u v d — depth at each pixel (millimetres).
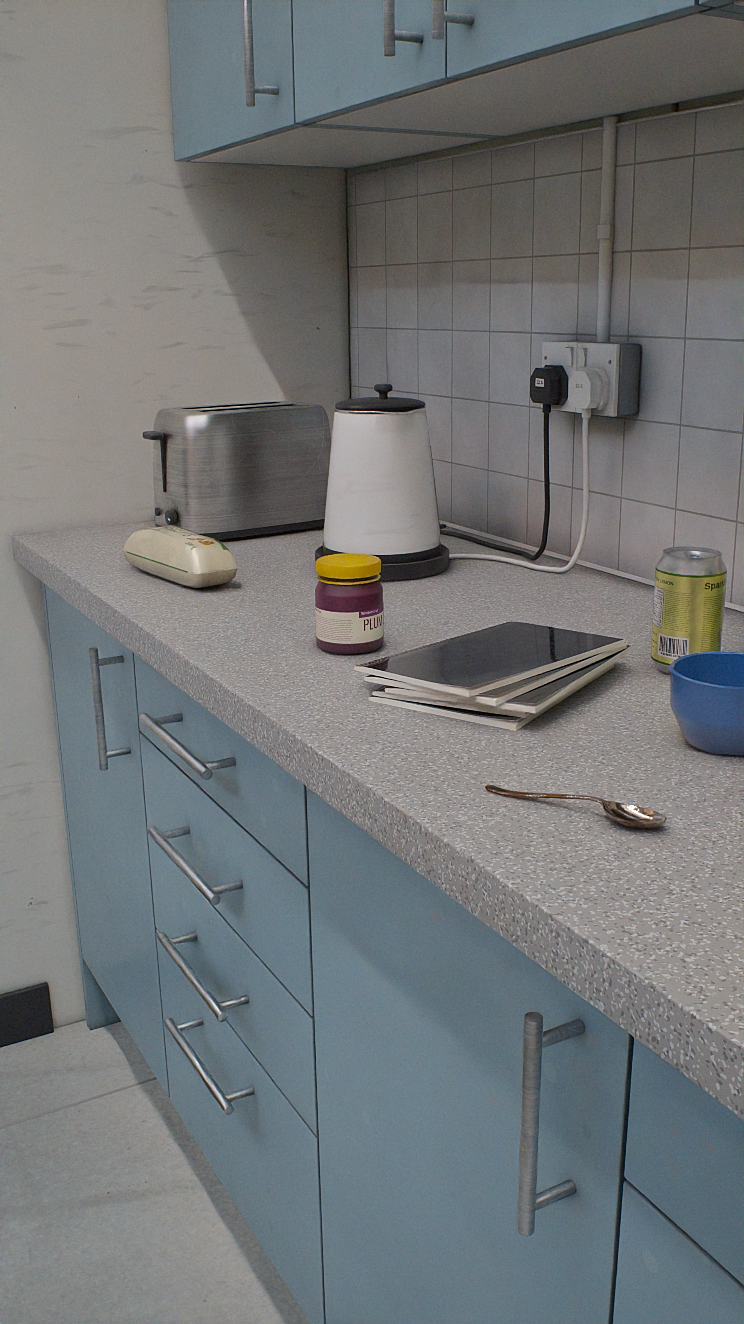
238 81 1577
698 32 957
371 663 1094
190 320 1931
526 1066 739
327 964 1108
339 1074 1125
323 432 1828
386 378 1974
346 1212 1166
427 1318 1037
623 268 1435
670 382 1396
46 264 1798
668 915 692
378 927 998
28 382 1830
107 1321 1506
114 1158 1806
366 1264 1142
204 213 1897
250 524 1786
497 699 983
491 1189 895
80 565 1636
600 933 673
